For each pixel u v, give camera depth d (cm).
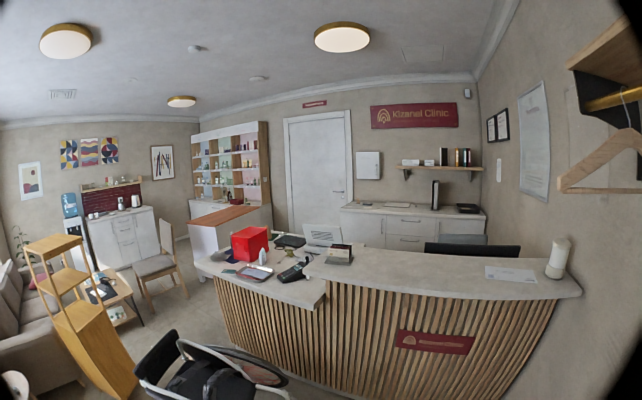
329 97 307.6
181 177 424.7
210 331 177.9
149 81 201.0
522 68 86.2
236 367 84.4
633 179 15.9
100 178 275.4
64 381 52.5
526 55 75.9
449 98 232.3
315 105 319.4
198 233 253.2
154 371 66.5
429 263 81.9
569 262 48.5
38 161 171.1
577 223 46.8
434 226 225.3
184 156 428.0
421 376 83.7
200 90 272.9
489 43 125.8
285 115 346.5
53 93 126.0
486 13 93.5
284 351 125.2
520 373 55.6
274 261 138.6
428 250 97.2
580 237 43.6
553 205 68.2
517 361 56.8
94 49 100.8
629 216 17.3
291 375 131.5
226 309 145.7
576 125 45.4
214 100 334.5
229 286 138.3
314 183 340.0
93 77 141.9
